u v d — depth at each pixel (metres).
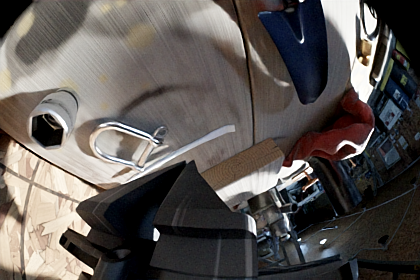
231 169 0.194
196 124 0.133
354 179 3.873
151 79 0.080
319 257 2.290
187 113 0.118
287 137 0.203
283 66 0.089
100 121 0.091
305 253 3.197
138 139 0.124
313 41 0.052
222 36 0.063
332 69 0.086
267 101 0.127
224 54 0.076
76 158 0.108
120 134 0.111
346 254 1.459
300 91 0.100
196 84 0.095
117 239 0.052
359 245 1.291
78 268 0.092
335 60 0.072
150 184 0.069
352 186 0.214
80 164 0.117
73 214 0.120
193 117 0.124
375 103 1.444
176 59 0.073
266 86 0.110
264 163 0.177
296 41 0.057
